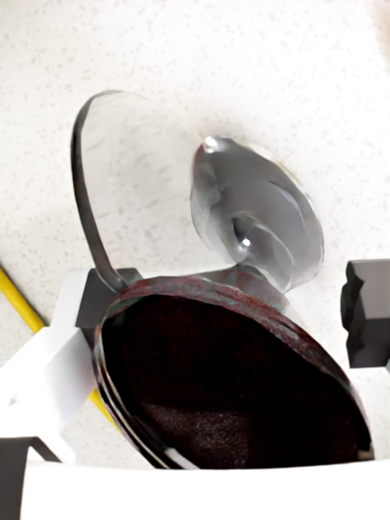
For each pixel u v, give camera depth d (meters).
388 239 0.184
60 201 0.199
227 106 0.171
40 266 0.216
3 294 0.228
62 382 0.086
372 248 0.187
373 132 0.166
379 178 0.173
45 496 0.055
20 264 0.218
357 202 0.179
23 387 0.077
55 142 0.187
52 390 0.084
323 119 0.167
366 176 0.174
